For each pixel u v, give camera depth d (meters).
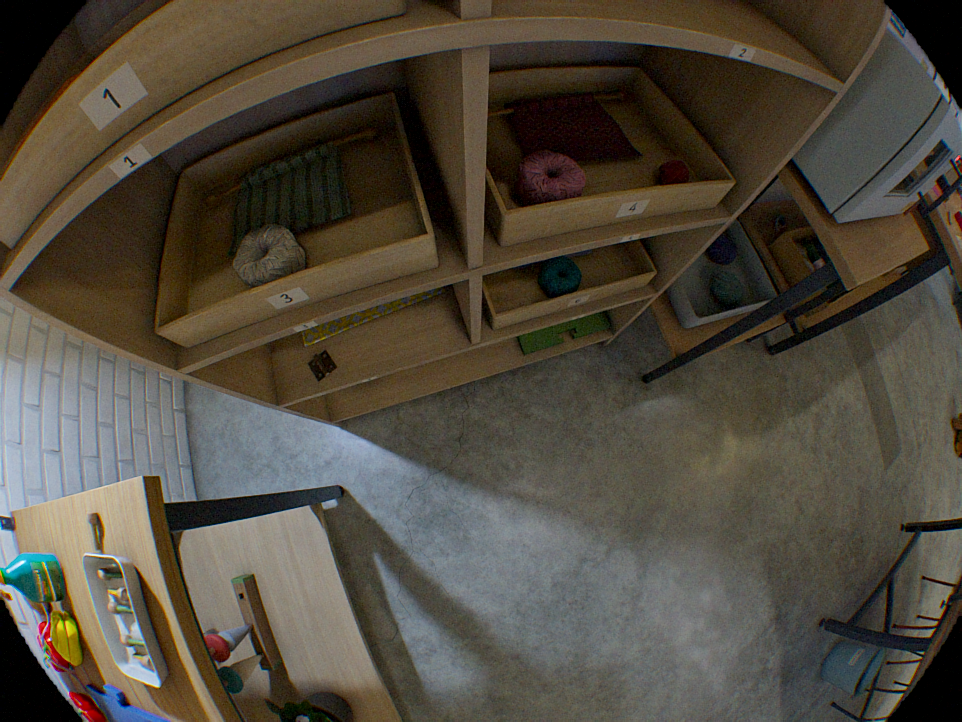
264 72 0.132
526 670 0.838
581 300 0.704
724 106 0.385
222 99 0.133
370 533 0.948
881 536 0.909
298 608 0.720
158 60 0.099
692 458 1.026
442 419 1.047
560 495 0.993
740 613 0.872
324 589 0.740
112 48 0.068
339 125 0.456
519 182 0.408
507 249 0.433
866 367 1.136
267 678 0.647
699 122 0.447
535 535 0.960
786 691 0.740
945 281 1.411
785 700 0.723
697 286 0.948
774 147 0.339
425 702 0.796
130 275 0.309
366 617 0.874
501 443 1.032
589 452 1.029
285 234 0.365
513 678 0.829
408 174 0.457
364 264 0.367
